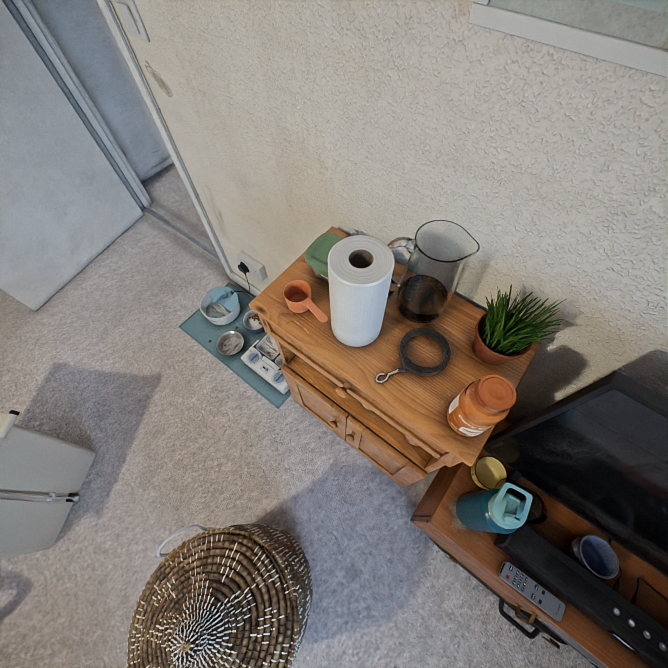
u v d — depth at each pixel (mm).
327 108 685
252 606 747
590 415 555
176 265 1969
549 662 1120
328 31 571
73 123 1624
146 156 2245
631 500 655
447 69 500
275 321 783
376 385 704
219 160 1097
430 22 472
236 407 1556
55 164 1628
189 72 877
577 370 764
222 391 1595
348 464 1428
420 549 1278
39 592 1239
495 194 590
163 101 1056
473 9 418
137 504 1371
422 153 623
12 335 1765
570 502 826
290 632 765
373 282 549
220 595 742
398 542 1291
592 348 694
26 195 1576
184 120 1058
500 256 676
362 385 705
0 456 1049
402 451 1007
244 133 914
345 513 1341
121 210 2021
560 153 485
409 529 1310
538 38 399
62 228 1773
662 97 384
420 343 748
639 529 712
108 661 1144
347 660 1133
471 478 954
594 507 768
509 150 525
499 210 607
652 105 393
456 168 602
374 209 807
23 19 1362
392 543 1290
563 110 448
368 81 590
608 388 490
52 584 1249
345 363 729
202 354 1690
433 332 738
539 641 1146
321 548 1286
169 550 1293
